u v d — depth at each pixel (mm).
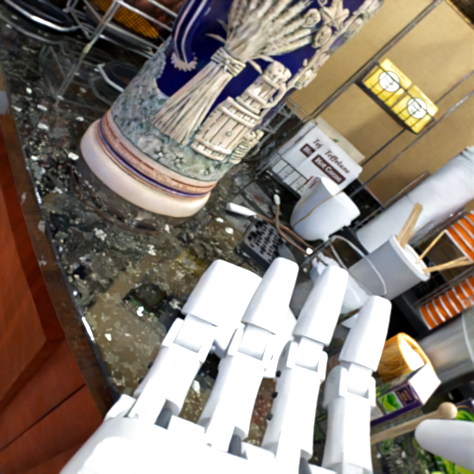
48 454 317
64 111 367
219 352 242
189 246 343
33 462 346
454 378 439
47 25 499
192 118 287
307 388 106
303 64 276
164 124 292
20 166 279
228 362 108
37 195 258
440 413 210
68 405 281
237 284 325
